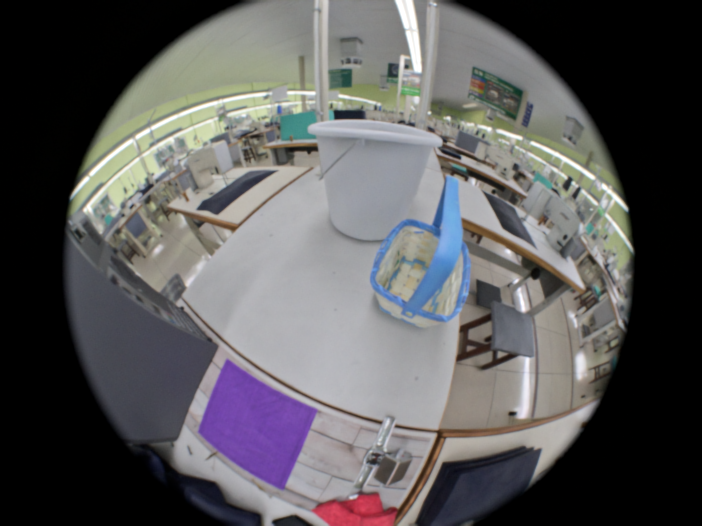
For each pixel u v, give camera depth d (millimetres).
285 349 271
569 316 834
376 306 328
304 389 229
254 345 269
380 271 283
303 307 324
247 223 495
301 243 432
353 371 252
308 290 348
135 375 66
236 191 643
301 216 506
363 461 140
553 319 883
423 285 146
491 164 1691
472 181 2883
